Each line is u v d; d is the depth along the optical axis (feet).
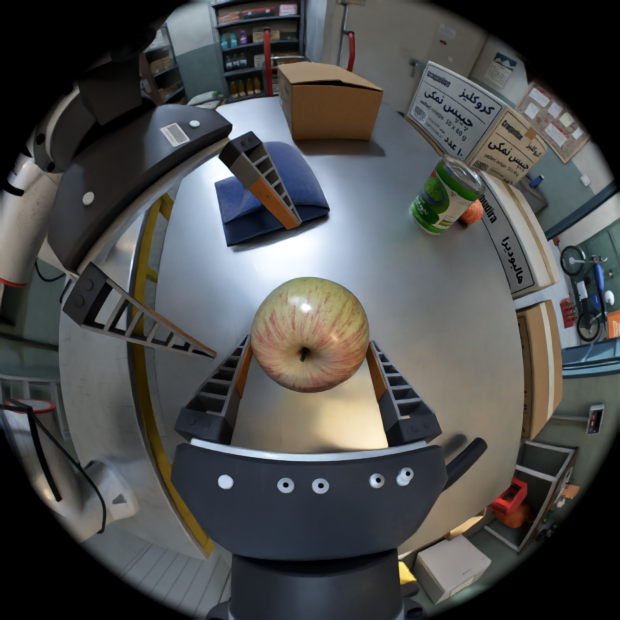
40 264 1.339
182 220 0.797
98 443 0.550
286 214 0.398
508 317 0.763
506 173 0.947
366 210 0.844
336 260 0.771
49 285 1.712
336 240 0.793
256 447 0.592
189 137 0.194
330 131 0.932
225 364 0.345
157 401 2.989
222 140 0.268
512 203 0.873
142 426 0.668
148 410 0.770
